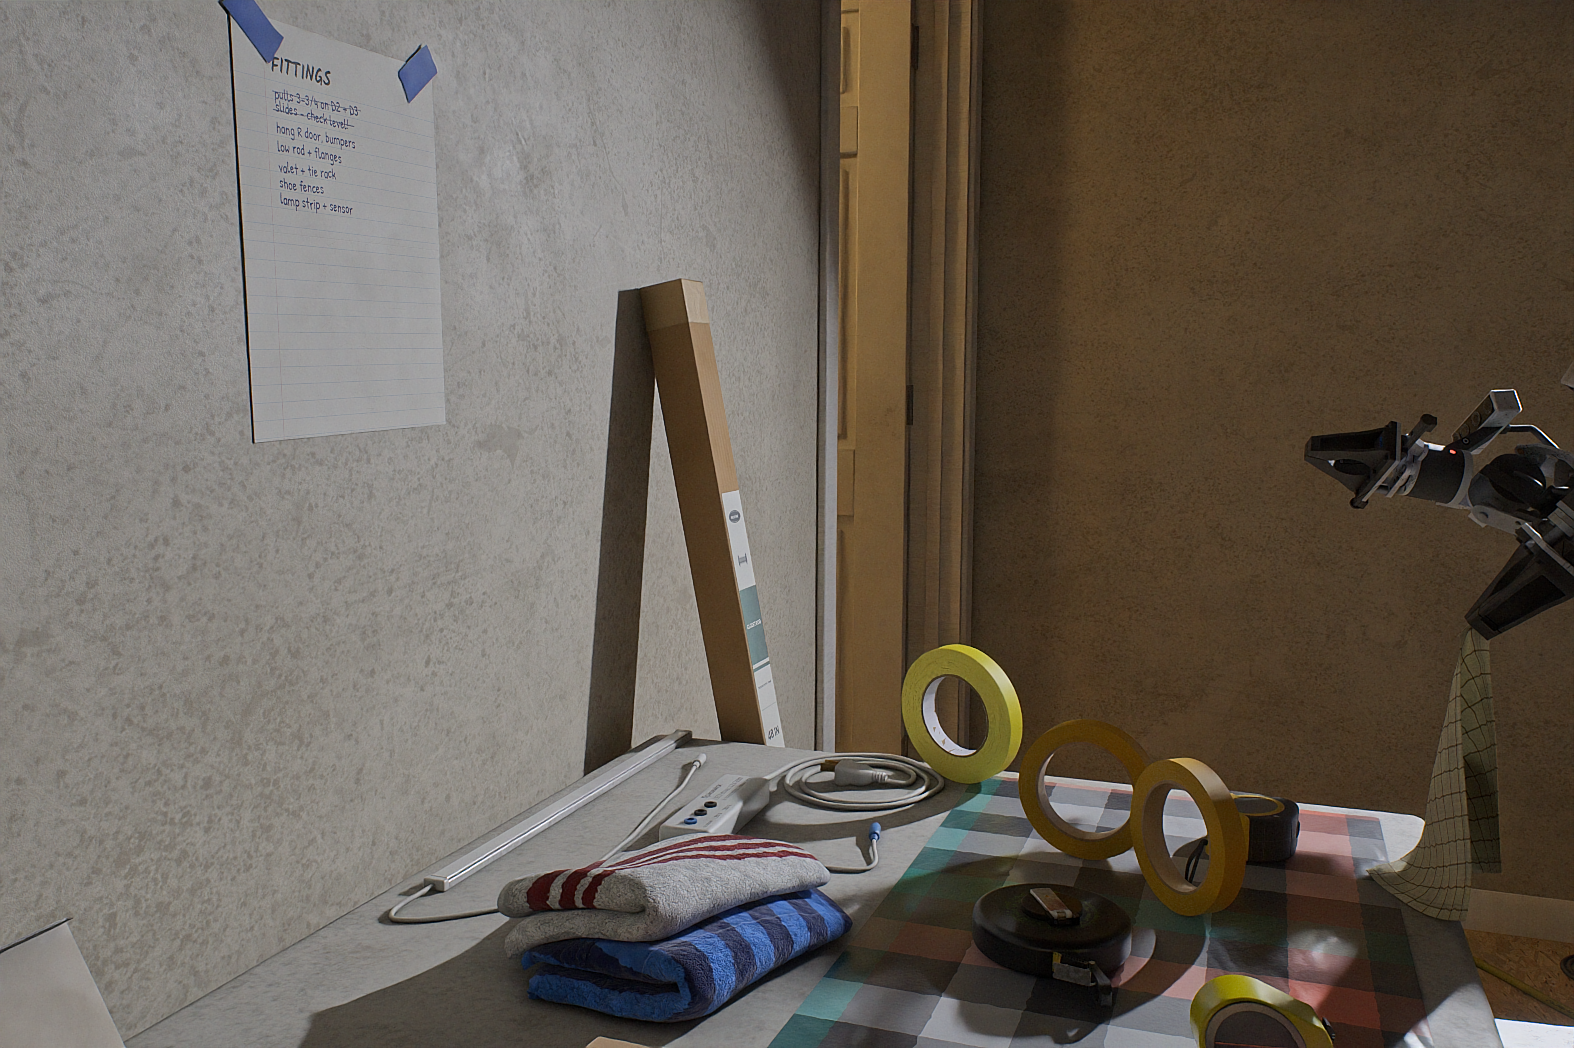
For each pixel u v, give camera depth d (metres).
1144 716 2.896
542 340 1.212
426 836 1.073
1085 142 2.819
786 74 1.776
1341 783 2.766
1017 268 2.896
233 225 0.848
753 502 1.726
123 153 0.765
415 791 1.057
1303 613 2.759
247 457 0.868
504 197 1.143
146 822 0.801
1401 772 2.723
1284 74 2.670
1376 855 1.058
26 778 0.722
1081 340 2.863
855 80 2.860
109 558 0.767
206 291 0.829
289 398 0.901
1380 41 2.604
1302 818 1.147
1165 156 2.766
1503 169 2.552
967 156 2.826
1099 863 1.037
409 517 1.035
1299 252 2.693
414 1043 0.755
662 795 1.206
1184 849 1.070
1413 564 2.677
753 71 1.665
